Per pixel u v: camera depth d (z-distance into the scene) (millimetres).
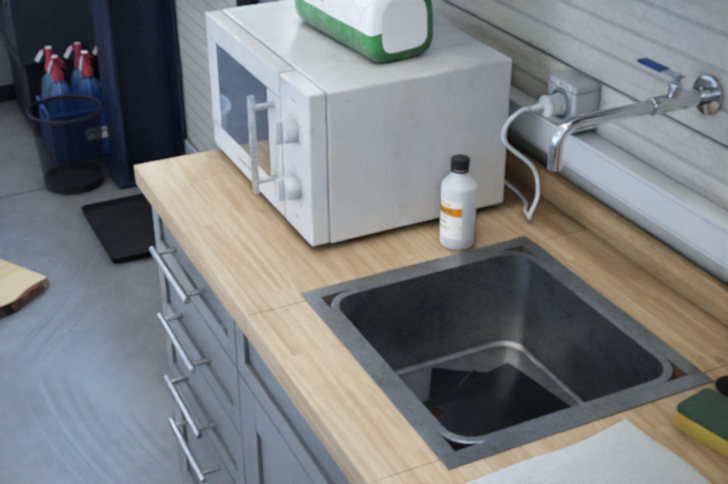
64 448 2749
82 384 2982
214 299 1873
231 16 1969
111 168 4145
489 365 1772
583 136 1787
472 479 1295
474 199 1742
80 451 2739
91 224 3732
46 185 4014
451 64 1744
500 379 1704
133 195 3925
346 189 1735
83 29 4330
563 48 1830
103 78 4010
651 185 1635
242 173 2029
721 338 1551
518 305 1792
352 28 1758
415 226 1846
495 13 1994
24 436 2791
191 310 2006
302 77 1702
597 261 1741
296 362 1503
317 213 1731
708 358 1509
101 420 2845
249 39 1861
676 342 1542
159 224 2097
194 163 2068
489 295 1779
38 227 3768
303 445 1579
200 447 2221
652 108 1495
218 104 2042
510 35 1968
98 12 3845
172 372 2272
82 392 2950
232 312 1663
